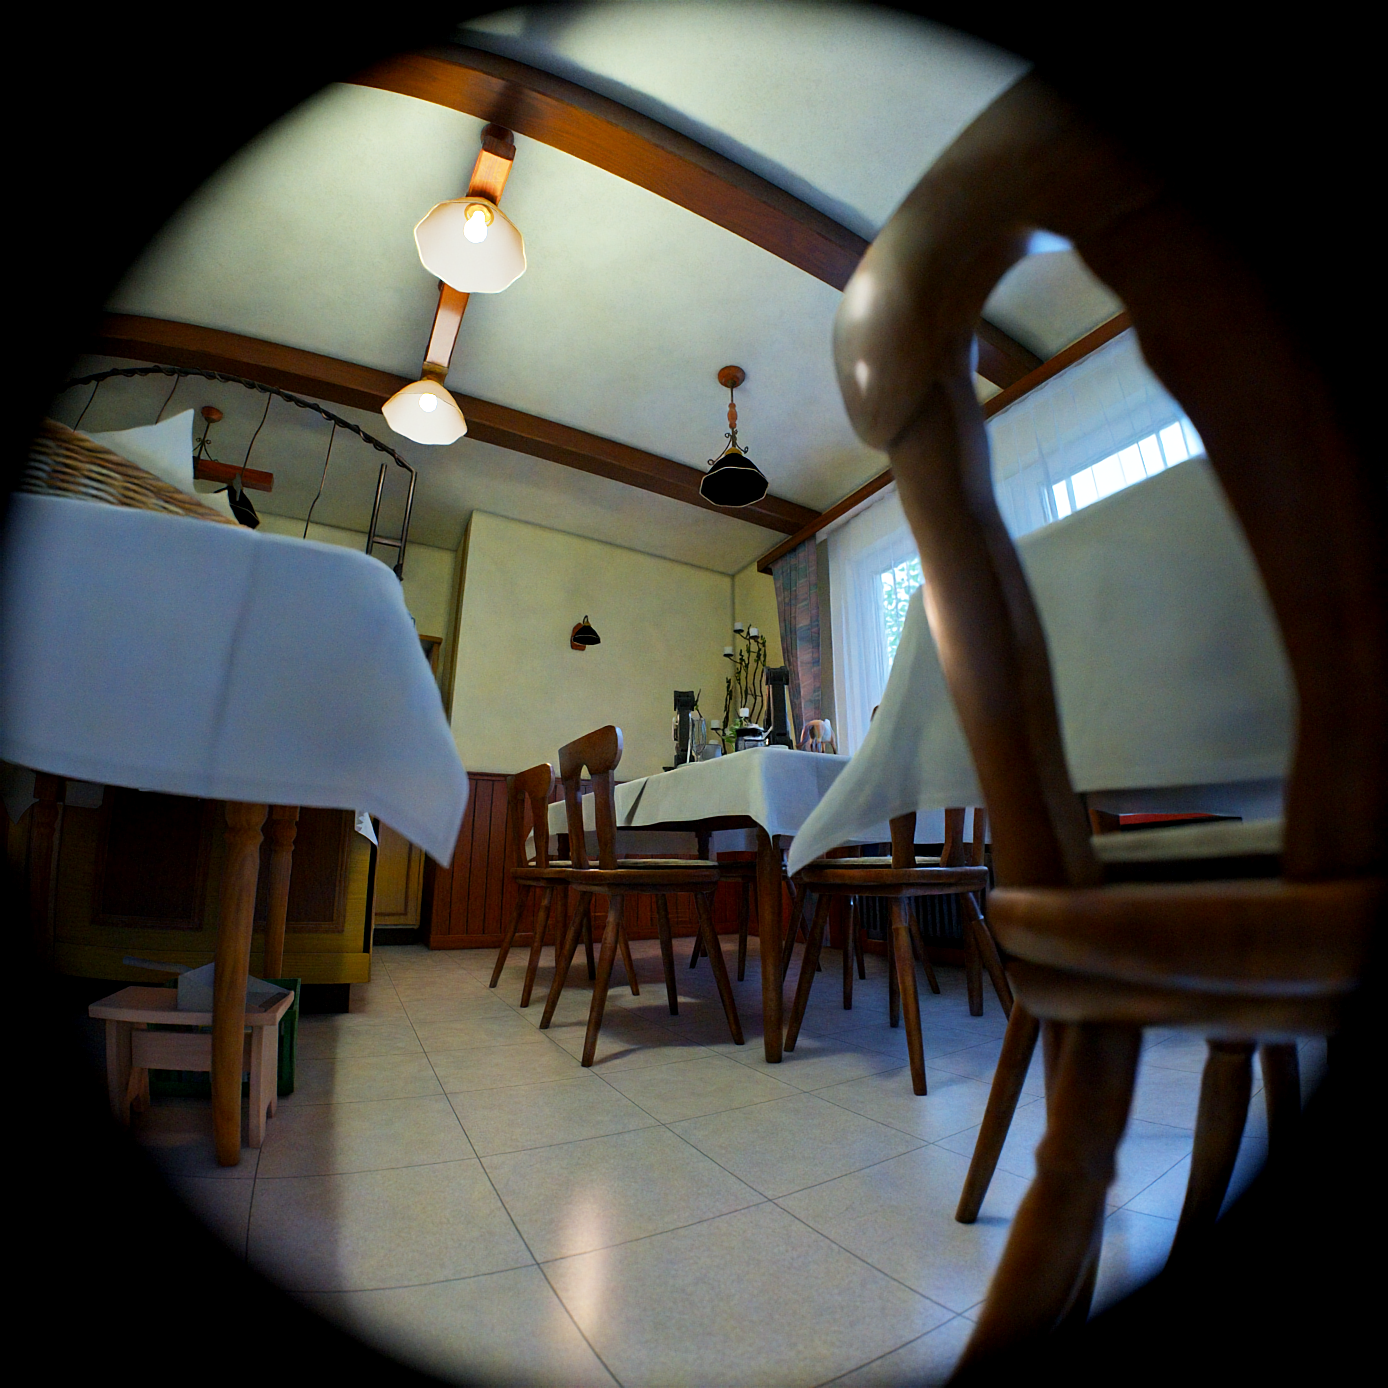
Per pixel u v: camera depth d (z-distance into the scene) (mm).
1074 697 455
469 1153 939
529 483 3743
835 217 2104
